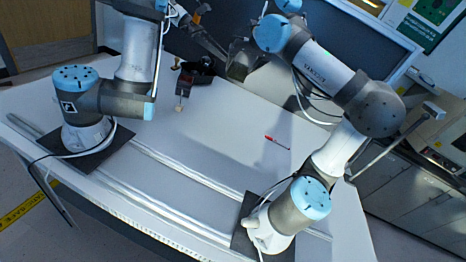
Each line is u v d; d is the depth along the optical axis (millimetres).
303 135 968
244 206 488
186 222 406
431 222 1572
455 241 1616
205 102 854
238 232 426
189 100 817
